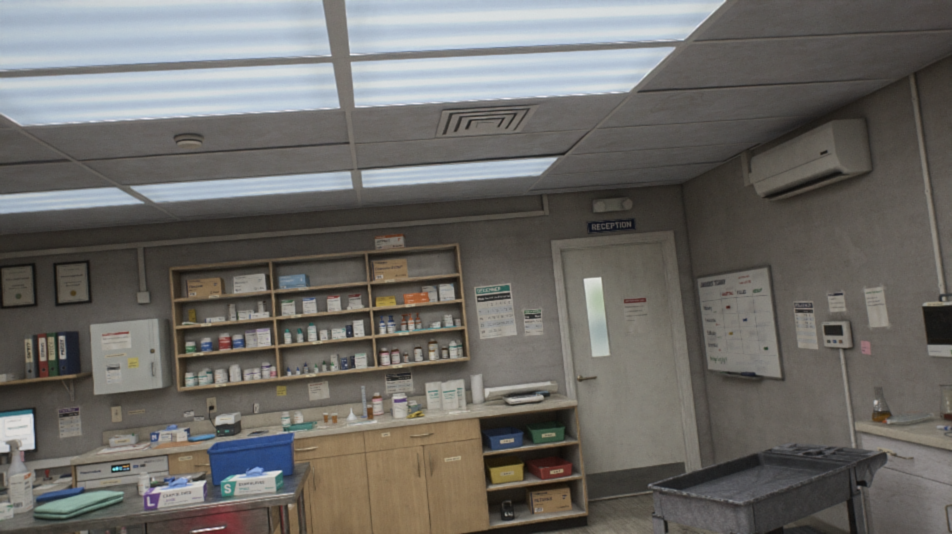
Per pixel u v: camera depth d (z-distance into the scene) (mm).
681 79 3281
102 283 5452
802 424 4676
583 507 5267
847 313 4134
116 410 5386
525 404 5288
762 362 5066
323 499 4956
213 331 5524
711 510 2643
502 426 5748
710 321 5797
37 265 5401
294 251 5662
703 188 5749
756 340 5120
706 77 3286
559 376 5863
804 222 4463
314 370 5440
